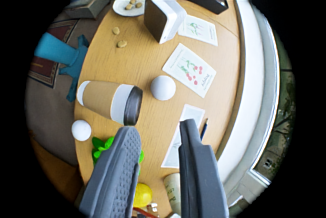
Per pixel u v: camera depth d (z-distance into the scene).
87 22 0.694
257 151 0.200
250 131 0.235
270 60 0.187
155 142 0.199
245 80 0.199
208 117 0.213
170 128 0.200
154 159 0.205
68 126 0.835
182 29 0.172
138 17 0.155
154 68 0.178
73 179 0.603
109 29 0.149
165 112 0.193
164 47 0.175
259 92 0.221
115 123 0.180
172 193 0.157
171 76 0.185
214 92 0.207
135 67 0.172
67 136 0.843
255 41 0.197
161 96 0.150
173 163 0.215
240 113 0.209
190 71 0.188
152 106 0.187
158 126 0.195
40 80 0.641
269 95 0.202
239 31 0.201
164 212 0.266
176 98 0.193
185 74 0.187
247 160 0.225
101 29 0.145
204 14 0.178
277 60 0.162
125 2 0.135
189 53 0.182
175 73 0.184
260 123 0.224
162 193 0.232
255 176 0.162
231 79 0.212
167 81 0.145
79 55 0.549
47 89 0.704
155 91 0.149
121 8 0.136
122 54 0.164
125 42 0.155
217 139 0.229
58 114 0.787
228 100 0.218
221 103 0.215
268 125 0.189
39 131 0.708
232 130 0.213
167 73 0.183
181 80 0.187
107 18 0.142
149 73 0.178
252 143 0.234
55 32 0.574
